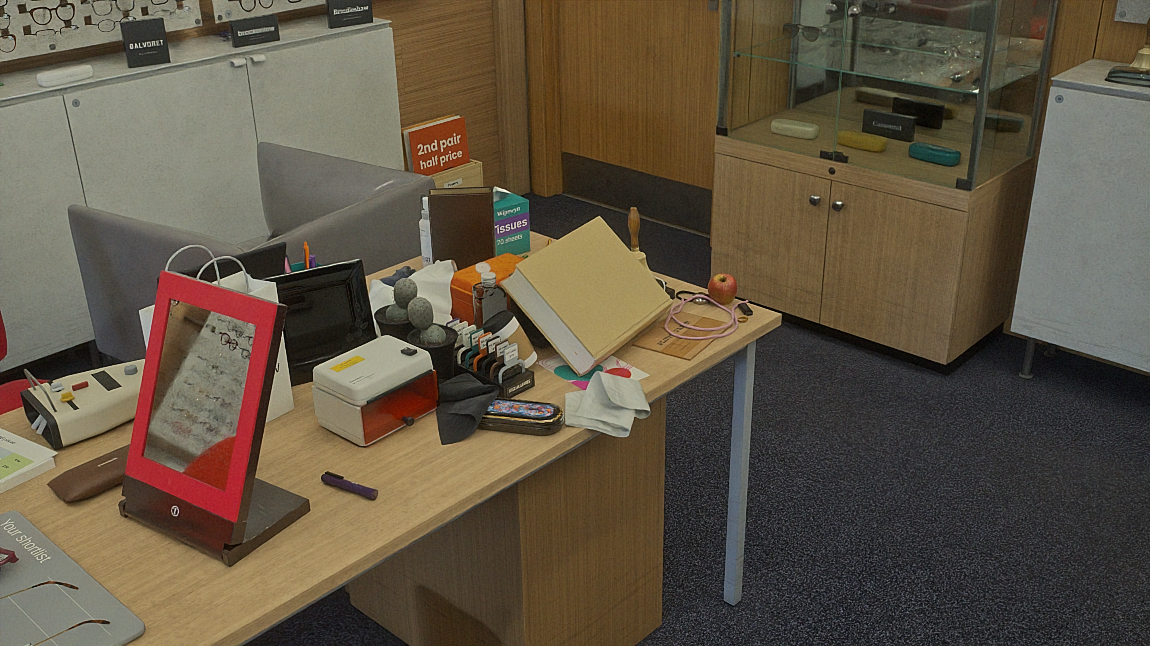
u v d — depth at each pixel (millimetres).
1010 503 2963
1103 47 3330
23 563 1602
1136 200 3115
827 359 3698
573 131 5018
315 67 3867
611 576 2349
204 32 3859
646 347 2182
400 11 4437
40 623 1487
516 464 1828
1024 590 2651
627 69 4689
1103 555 2762
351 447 1883
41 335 3423
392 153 4219
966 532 2854
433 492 1761
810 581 2693
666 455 3197
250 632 1504
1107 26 3304
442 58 4660
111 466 1788
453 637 2367
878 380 3566
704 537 2853
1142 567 2719
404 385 1894
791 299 3840
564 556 2203
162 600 1541
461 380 2016
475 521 2164
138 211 3540
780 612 2596
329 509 1725
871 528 2876
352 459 1850
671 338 2215
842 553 2786
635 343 2198
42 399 1919
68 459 1864
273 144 3459
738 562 2564
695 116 4530
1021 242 3699
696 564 2757
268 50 3739
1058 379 3553
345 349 2103
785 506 2967
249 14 3831
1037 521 2891
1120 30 3283
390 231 3039
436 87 4680
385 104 4131
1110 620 2553
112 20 3434
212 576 1585
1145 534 2835
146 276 2890
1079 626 2537
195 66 3565
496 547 2144
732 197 3867
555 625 2248
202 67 3562
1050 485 3033
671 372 2098
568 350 2081
